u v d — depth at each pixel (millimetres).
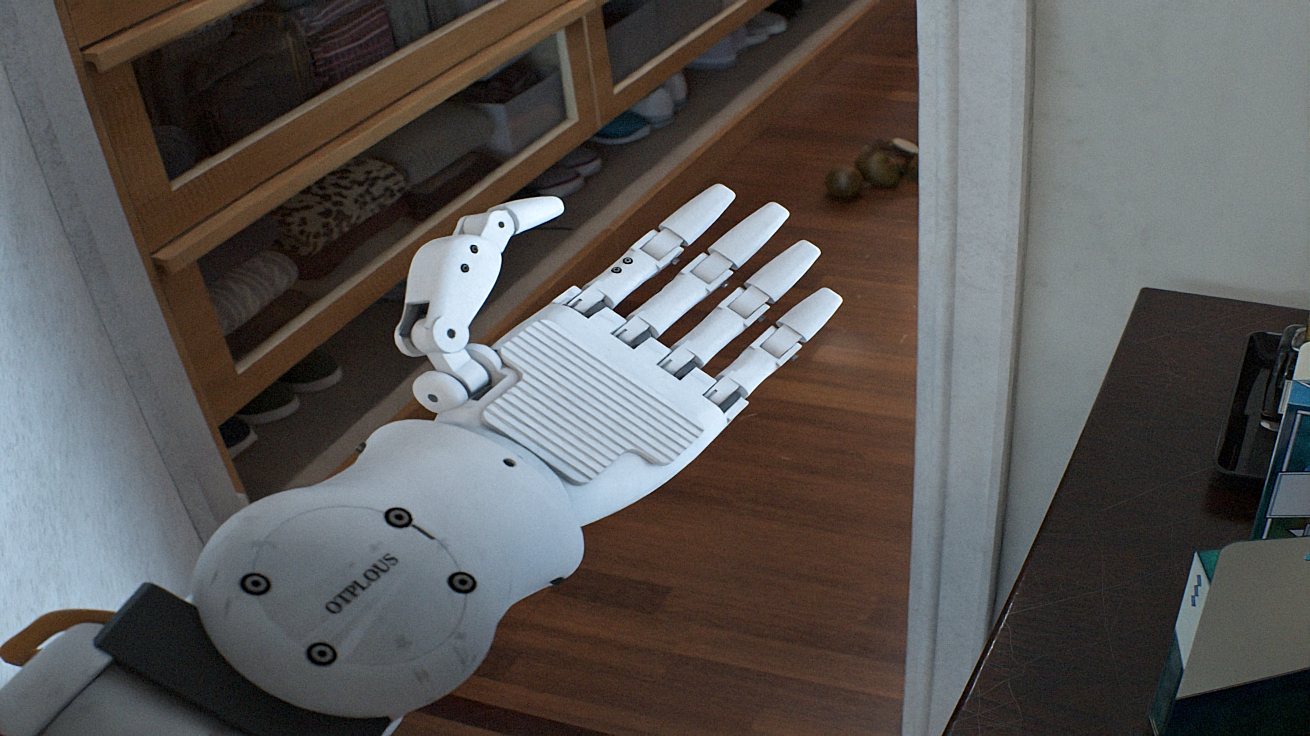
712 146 2890
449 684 368
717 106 3060
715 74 3232
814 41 3392
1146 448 750
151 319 1533
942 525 1131
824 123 3136
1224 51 790
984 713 597
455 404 466
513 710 1680
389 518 385
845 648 1736
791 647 1745
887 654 1721
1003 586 1168
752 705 1664
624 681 1714
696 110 3047
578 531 437
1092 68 832
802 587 1839
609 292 530
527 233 2592
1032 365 1004
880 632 1755
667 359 524
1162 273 912
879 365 2277
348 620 361
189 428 1633
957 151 898
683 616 1808
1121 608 645
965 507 1106
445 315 463
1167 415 774
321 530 375
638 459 479
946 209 929
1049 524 702
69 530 1019
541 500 423
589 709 1676
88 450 1174
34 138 1298
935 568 1166
